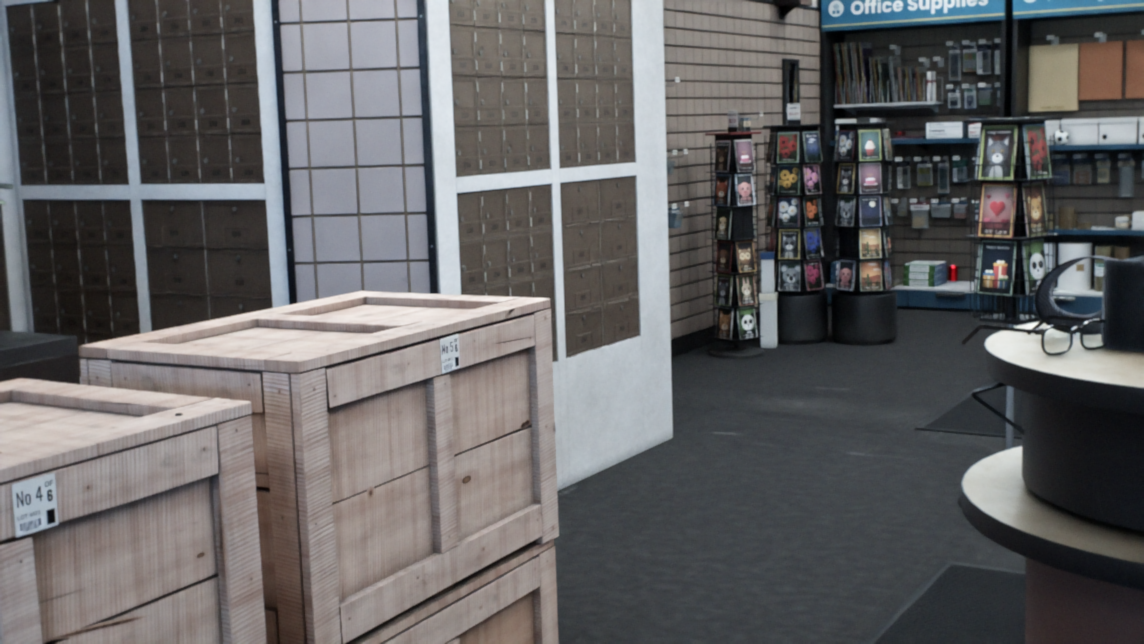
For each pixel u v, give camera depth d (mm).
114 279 4879
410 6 4267
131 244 4808
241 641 1940
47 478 1643
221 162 4532
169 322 4762
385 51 4293
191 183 4615
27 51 4956
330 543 2254
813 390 6786
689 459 5482
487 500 2707
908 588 3907
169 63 4592
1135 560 1546
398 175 4343
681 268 7933
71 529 1701
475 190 4544
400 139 4327
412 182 4343
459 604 2611
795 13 9203
